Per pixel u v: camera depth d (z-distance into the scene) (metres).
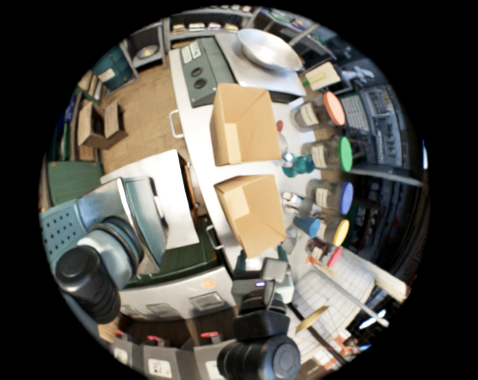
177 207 0.441
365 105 0.785
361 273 0.374
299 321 0.344
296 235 0.463
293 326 0.330
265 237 0.237
